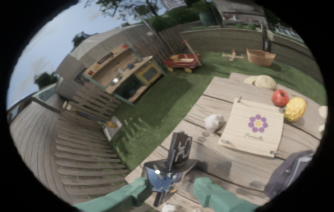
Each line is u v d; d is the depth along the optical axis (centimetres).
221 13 120.4
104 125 175.1
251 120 19.1
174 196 15.7
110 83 145.0
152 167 12.0
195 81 136.9
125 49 120.2
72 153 56.4
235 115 22.2
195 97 120.6
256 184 8.1
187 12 238.9
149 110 141.9
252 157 15.6
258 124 17.5
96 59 185.6
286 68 64.2
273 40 46.8
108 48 182.6
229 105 28.4
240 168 15.3
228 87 32.2
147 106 148.9
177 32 177.8
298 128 9.9
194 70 153.3
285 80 62.8
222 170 17.5
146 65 140.8
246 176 12.4
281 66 71.6
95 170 97.9
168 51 186.8
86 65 181.4
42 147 45.1
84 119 135.4
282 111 13.9
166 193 10.0
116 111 181.7
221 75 122.2
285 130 13.3
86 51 155.4
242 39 95.3
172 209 9.0
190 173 14.1
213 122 23.3
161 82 170.9
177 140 15.1
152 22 419.4
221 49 154.2
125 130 139.5
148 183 6.1
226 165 18.0
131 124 141.3
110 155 102.1
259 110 19.1
